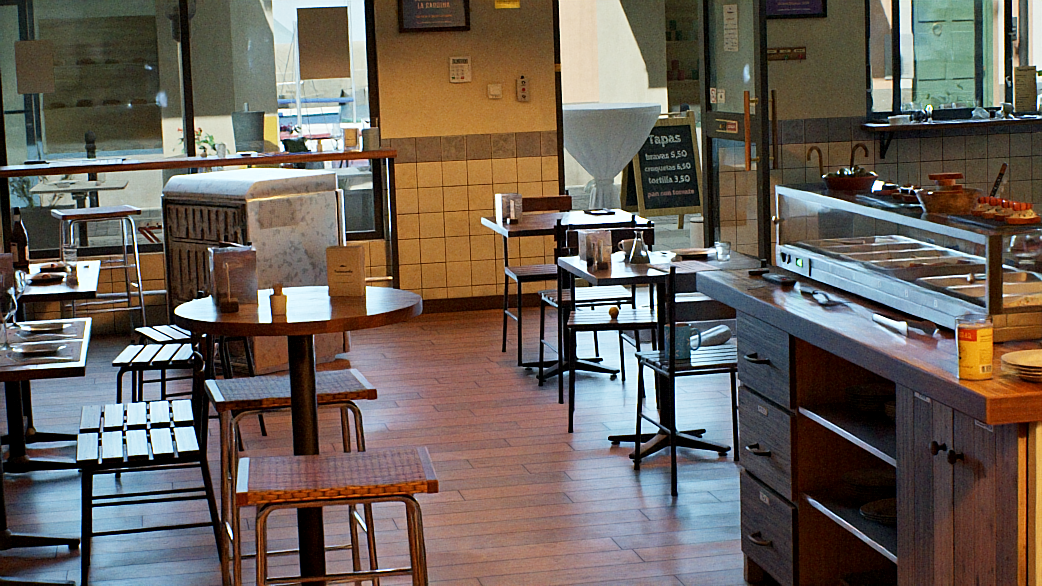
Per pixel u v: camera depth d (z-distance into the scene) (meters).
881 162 12.107
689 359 7.202
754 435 5.708
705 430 8.000
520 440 8.062
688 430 7.883
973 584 4.214
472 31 11.509
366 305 4.696
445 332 10.932
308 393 4.776
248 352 8.276
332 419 8.631
